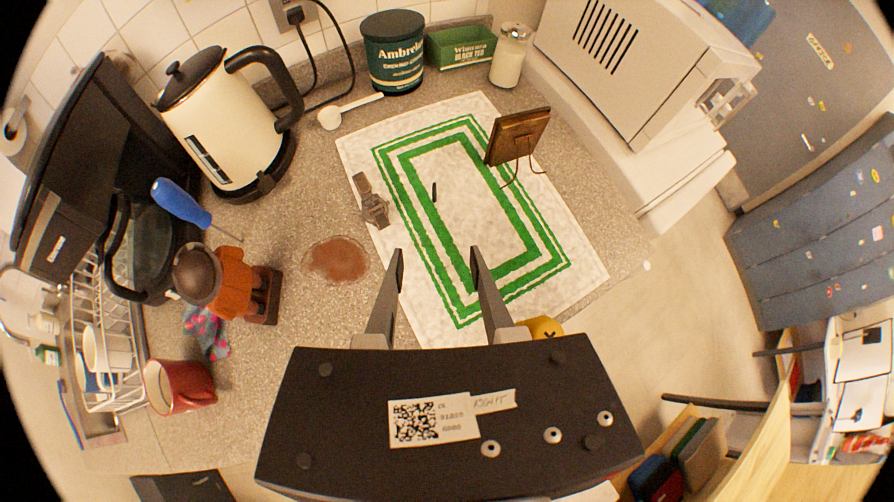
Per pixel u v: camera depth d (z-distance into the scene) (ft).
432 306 1.123
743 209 5.126
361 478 0.193
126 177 0.713
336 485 0.181
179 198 0.646
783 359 3.252
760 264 4.029
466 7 1.523
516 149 1.223
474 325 1.113
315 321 1.061
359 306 1.105
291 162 1.304
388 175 1.306
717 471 2.096
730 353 4.087
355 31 1.346
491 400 0.283
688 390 3.790
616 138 1.536
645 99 1.197
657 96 1.116
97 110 0.313
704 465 2.051
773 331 4.355
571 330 4.078
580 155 1.486
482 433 0.248
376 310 0.472
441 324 1.102
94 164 0.342
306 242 1.171
